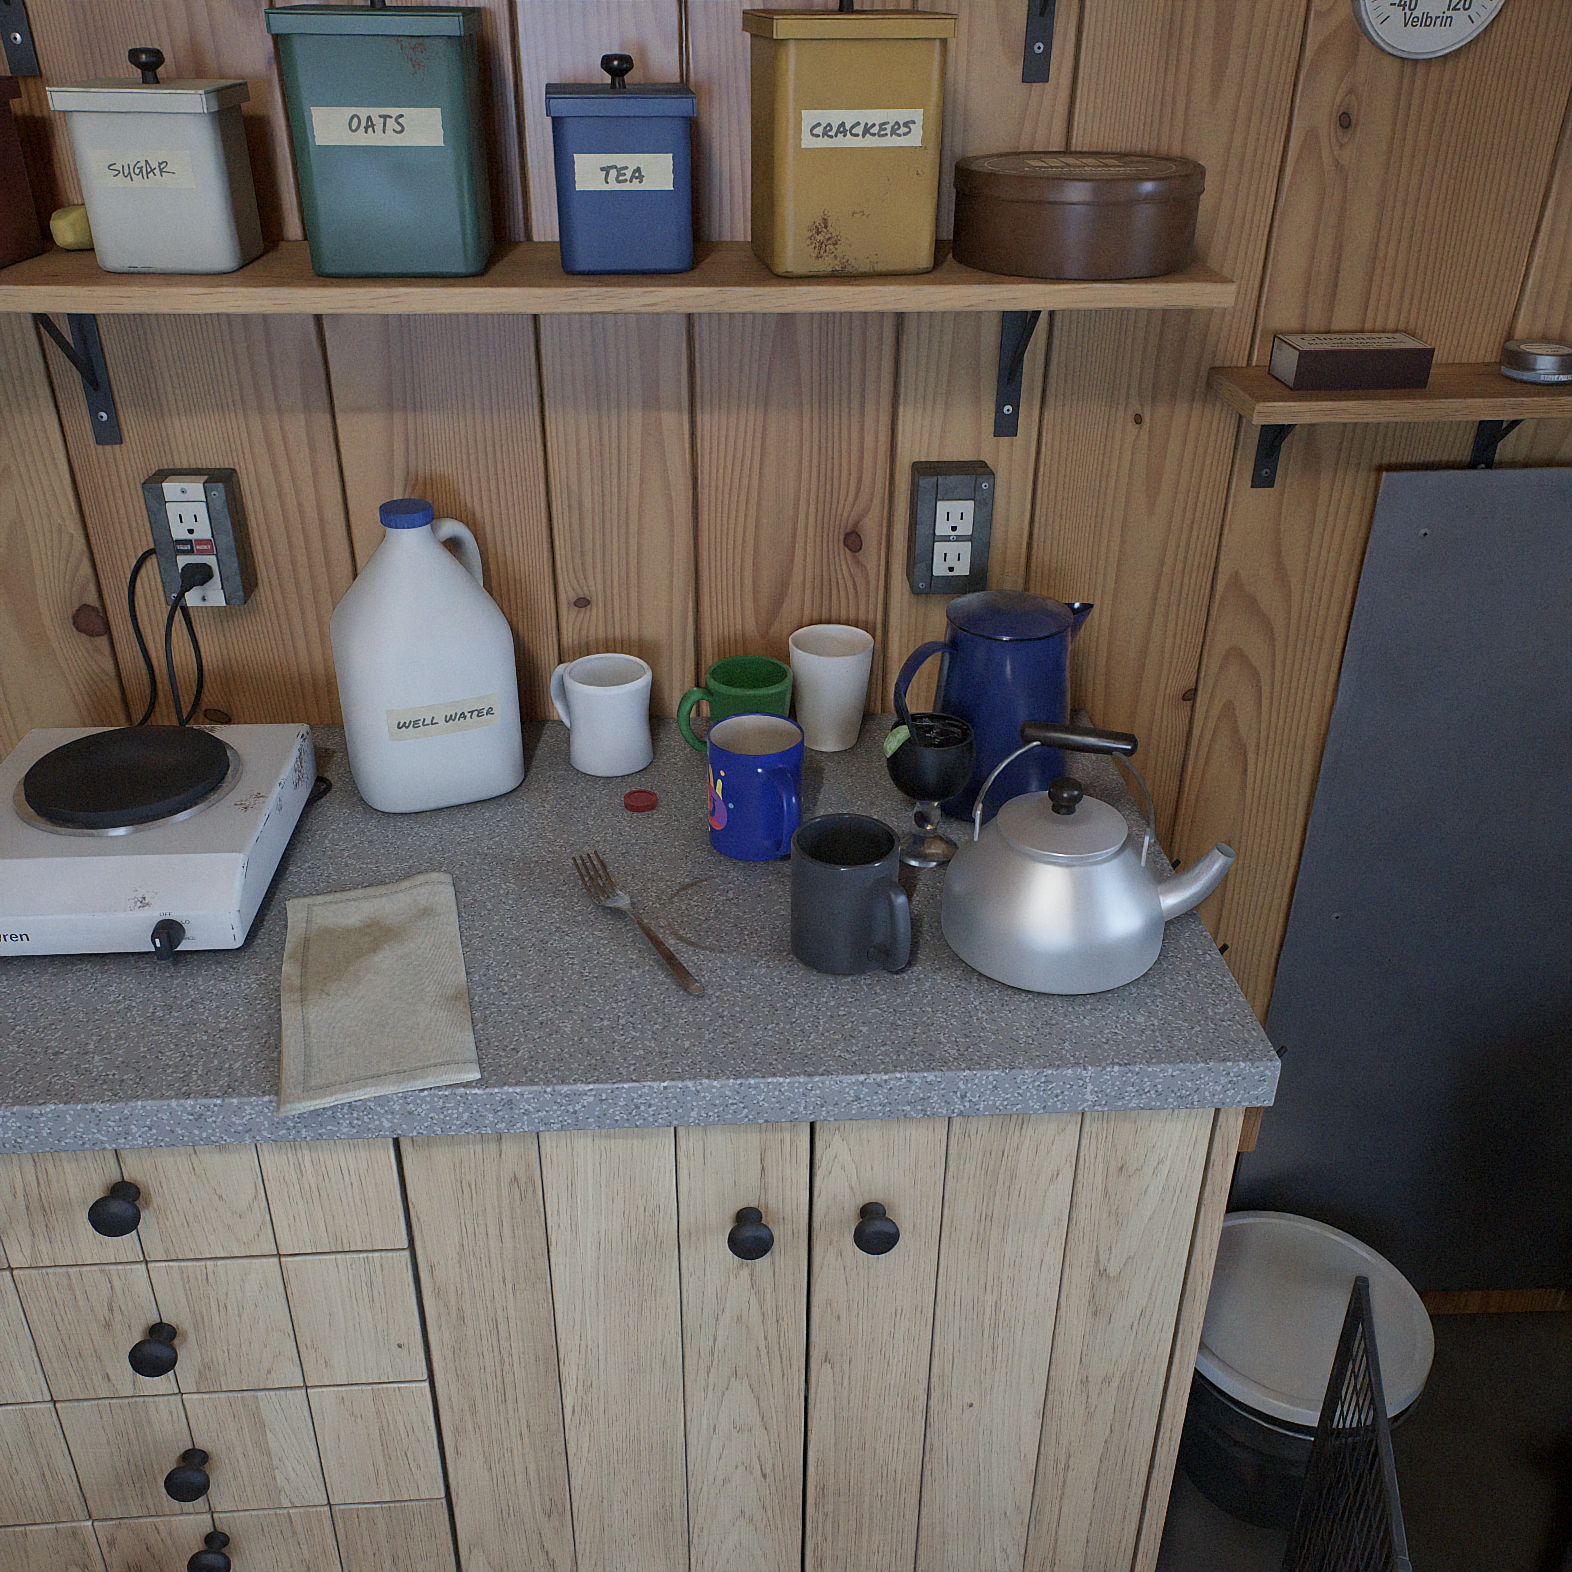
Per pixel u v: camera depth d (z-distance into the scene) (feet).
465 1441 3.986
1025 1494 4.231
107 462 4.380
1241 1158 5.817
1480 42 4.056
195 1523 4.074
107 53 3.878
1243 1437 5.320
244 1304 3.696
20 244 3.732
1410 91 4.103
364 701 4.124
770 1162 3.576
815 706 4.565
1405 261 4.320
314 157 3.484
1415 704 4.889
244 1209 3.547
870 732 4.781
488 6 3.873
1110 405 4.469
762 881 3.995
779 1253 3.724
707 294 3.581
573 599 4.666
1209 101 4.083
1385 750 4.967
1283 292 4.341
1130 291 3.637
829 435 4.463
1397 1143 5.840
